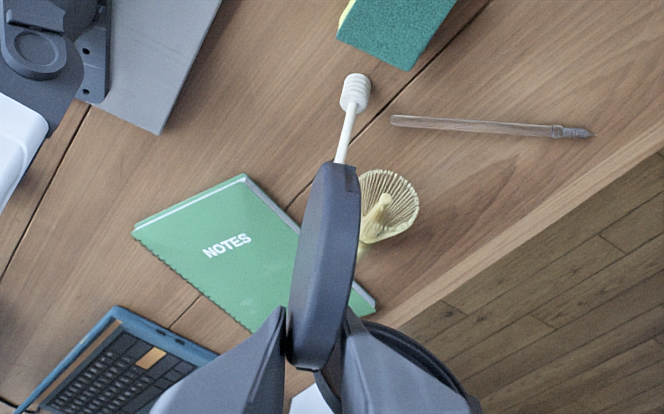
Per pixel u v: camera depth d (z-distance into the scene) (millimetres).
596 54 484
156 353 803
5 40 366
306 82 529
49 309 799
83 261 724
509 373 2151
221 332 790
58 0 422
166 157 602
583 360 2059
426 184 591
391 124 549
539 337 1999
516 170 569
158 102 545
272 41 506
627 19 462
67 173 630
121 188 636
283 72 525
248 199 610
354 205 185
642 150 539
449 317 1975
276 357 185
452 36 487
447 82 515
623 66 488
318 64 516
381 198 564
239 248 660
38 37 385
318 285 177
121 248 700
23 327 837
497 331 2001
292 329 201
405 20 456
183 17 487
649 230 1644
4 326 841
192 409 139
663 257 1705
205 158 597
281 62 518
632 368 2064
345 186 192
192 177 616
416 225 628
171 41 503
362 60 509
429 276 677
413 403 144
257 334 185
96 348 815
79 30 448
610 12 460
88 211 665
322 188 192
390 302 714
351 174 200
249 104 550
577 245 1708
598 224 1649
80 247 707
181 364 814
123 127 582
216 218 633
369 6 451
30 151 358
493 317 1953
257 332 187
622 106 512
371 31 464
